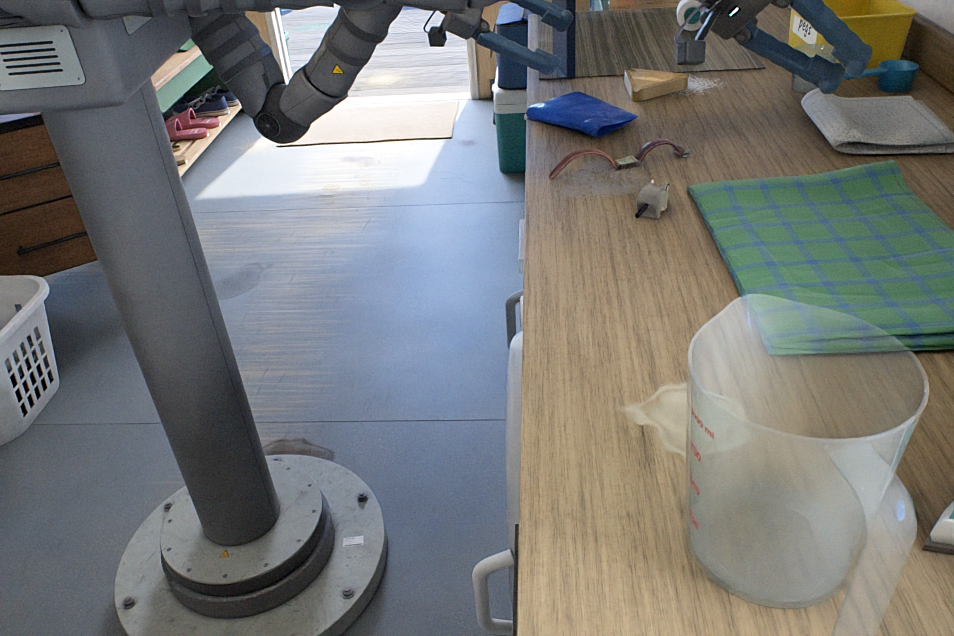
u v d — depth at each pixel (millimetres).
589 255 820
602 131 1086
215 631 1464
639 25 1531
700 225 857
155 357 1256
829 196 870
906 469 548
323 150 3531
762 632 453
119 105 951
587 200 926
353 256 2706
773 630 453
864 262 754
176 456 1405
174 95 3197
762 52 920
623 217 884
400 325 2339
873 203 847
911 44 1246
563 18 1177
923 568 481
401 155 3421
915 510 518
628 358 672
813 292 718
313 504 1584
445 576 1587
